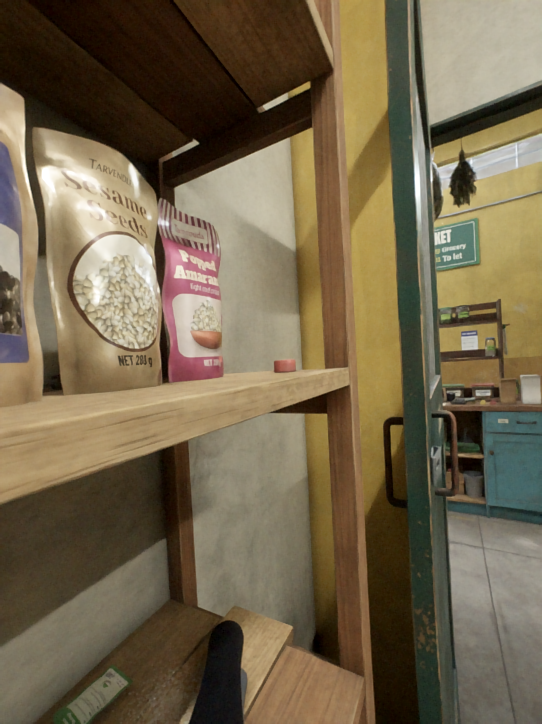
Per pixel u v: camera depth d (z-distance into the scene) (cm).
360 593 47.0
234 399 22.1
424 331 58.5
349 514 47.4
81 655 51.0
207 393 19.8
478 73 127.4
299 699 44.6
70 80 45.4
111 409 14.2
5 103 22.8
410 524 57.6
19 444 11.1
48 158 26.7
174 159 62.2
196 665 50.7
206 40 41.0
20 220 21.4
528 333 516.5
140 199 33.3
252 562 93.5
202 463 76.9
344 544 47.9
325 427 126.2
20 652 44.3
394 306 112.6
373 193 114.6
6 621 43.1
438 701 56.6
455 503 295.1
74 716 44.0
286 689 46.1
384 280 113.9
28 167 47.3
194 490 74.1
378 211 114.0
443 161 566.8
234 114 53.1
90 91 47.2
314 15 39.6
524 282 516.8
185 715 43.8
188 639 55.6
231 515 85.8
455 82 131.0
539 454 260.8
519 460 267.1
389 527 115.9
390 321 113.4
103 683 47.8
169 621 59.8
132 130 55.1
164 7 37.2
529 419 262.7
